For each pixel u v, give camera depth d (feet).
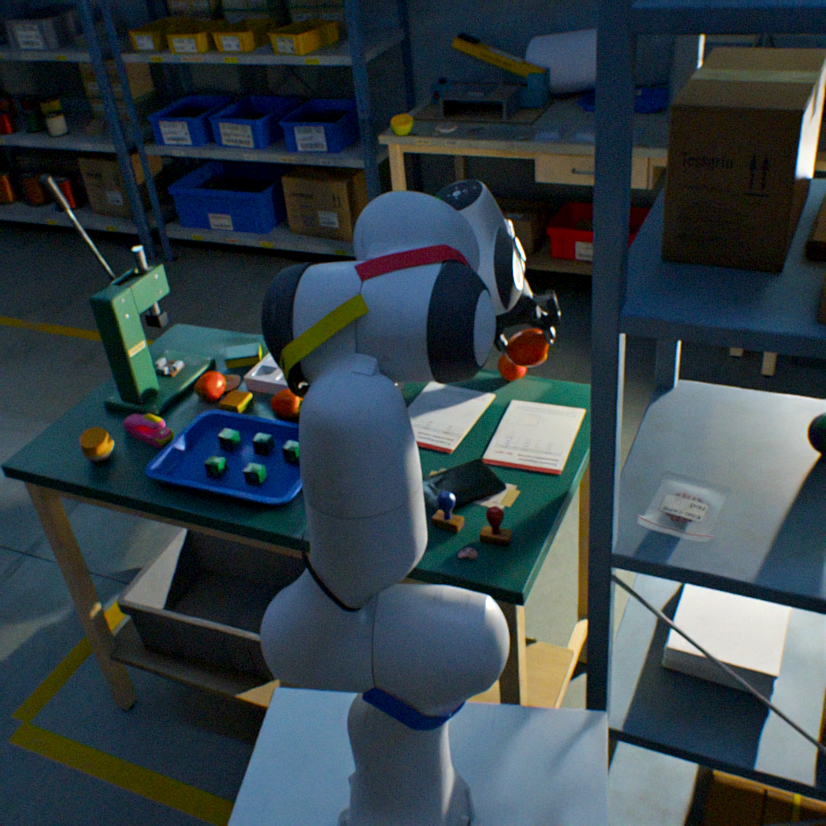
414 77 13.109
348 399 2.574
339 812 3.847
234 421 6.160
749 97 3.593
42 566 9.075
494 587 4.788
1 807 6.892
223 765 7.007
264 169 14.679
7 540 9.457
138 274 6.329
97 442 5.928
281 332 2.751
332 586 2.842
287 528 5.318
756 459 4.801
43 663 8.029
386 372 2.728
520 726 4.106
